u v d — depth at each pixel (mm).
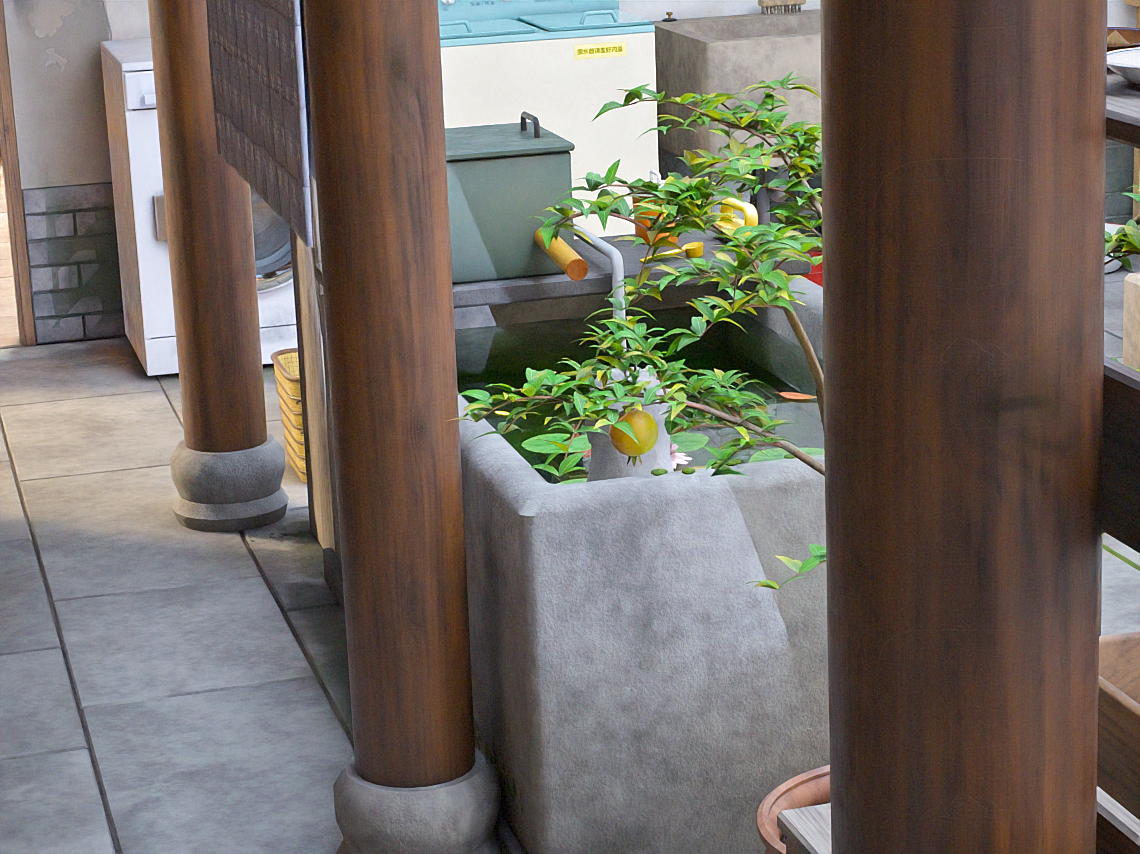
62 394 6889
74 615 5147
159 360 6979
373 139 3558
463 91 7135
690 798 3808
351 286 3624
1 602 5241
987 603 1700
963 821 1740
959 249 1639
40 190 7360
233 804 4209
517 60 7155
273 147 4372
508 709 3838
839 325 1710
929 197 1636
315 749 4421
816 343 4792
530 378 3322
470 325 5139
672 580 3716
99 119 7358
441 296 3662
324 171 3607
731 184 7292
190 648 4934
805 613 3785
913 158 1634
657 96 3443
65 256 7423
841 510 1743
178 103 5436
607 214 2727
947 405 1667
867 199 1662
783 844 3205
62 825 4155
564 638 3692
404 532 3708
